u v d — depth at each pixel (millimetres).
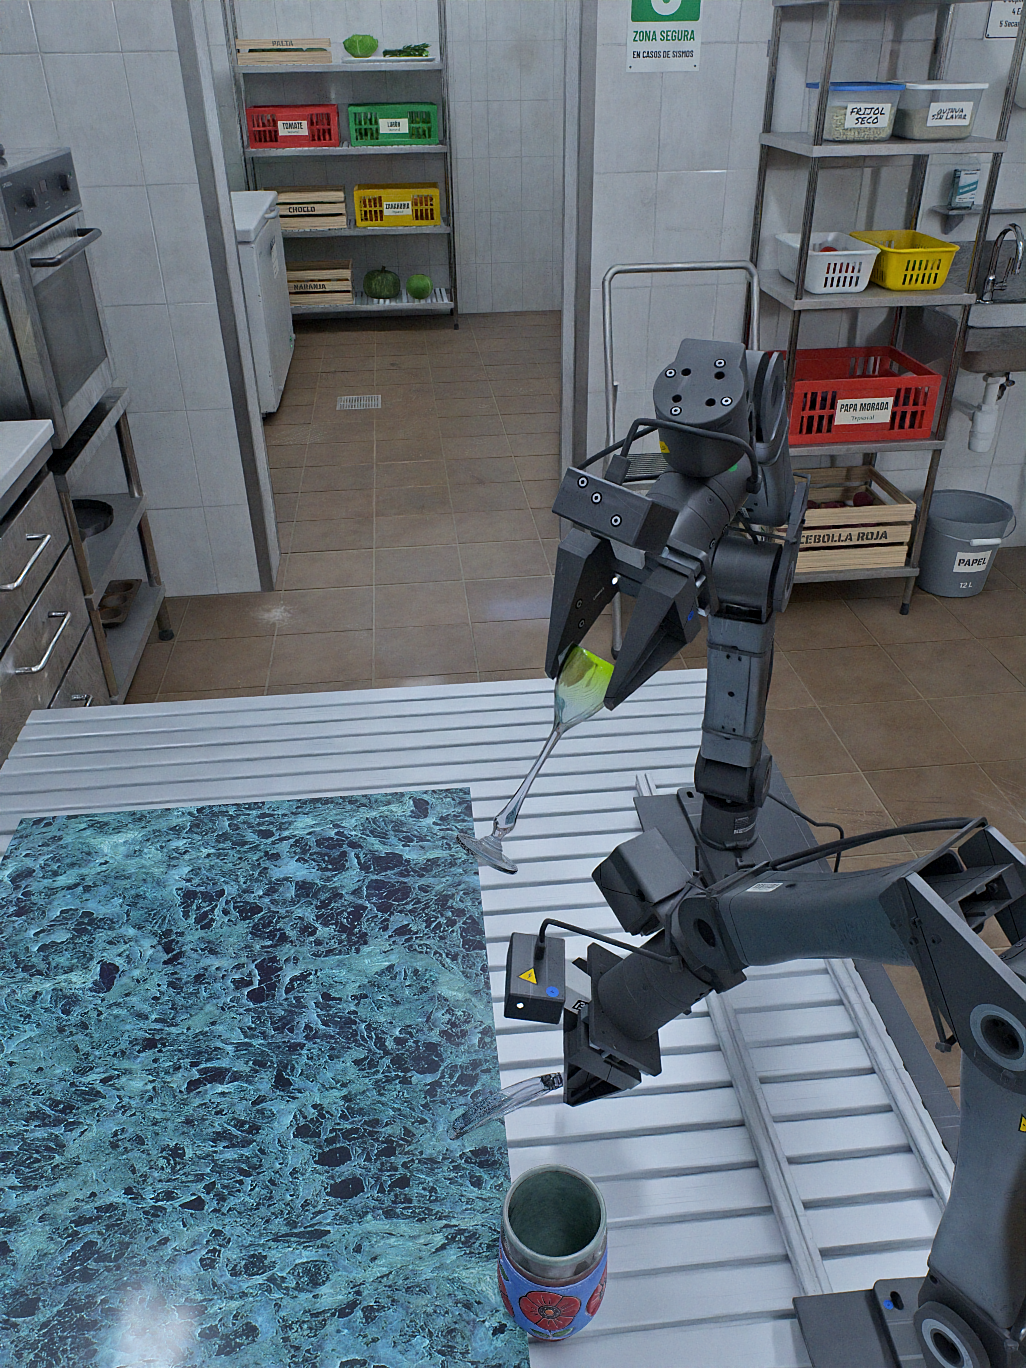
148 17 2638
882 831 691
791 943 687
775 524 975
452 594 3453
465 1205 900
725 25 2785
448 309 6932
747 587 998
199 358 3078
